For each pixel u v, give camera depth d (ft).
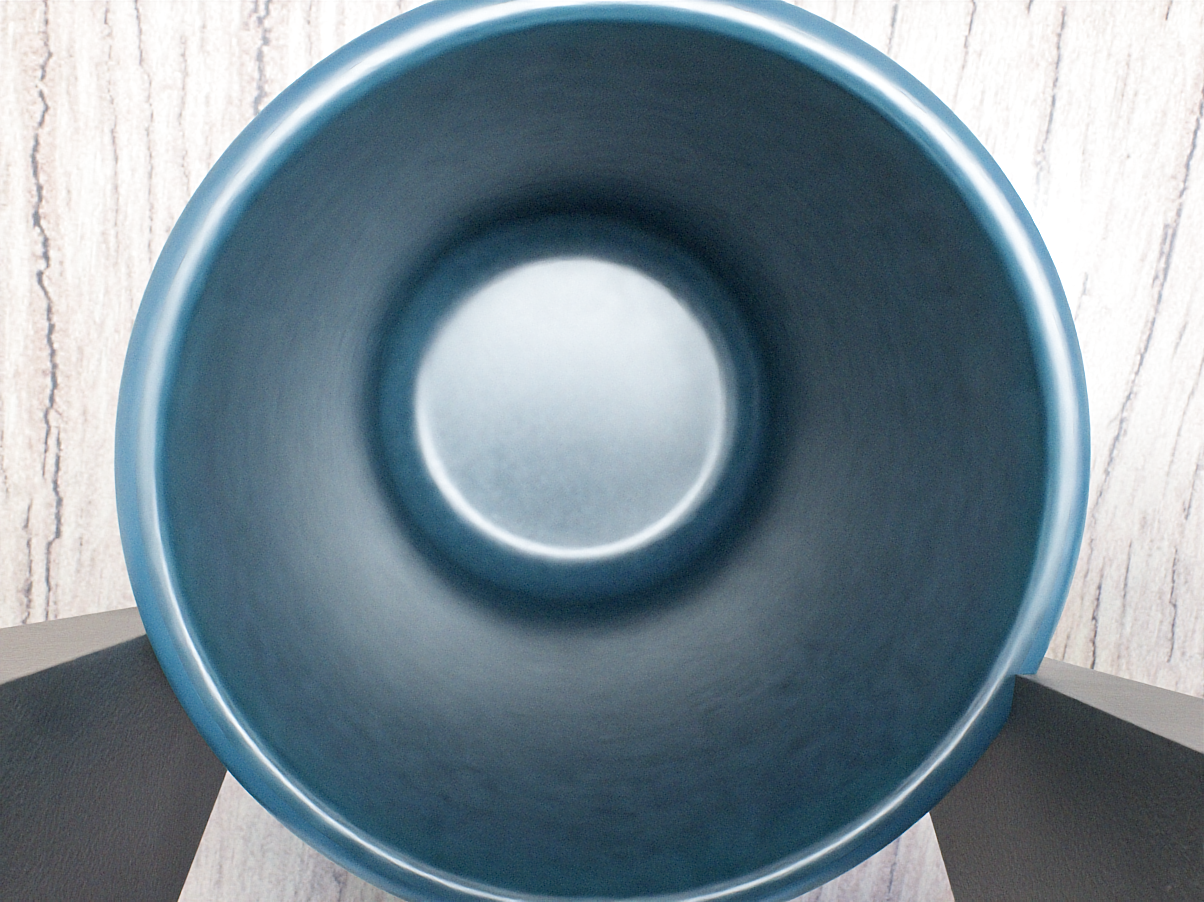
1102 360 0.626
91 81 0.565
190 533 0.269
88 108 0.567
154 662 0.265
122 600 0.597
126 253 0.577
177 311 0.250
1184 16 0.607
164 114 0.570
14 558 0.590
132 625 0.272
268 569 0.317
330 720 0.301
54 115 0.566
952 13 0.597
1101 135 0.611
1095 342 0.625
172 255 0.248
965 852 0.303
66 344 0.579
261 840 0.619
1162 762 0.207
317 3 0.570
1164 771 0.206
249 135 0.247
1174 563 0.644
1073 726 0.244
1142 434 0.633
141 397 0.251
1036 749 0.262
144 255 0.577
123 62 0.565
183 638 0.259
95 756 0.235
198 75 0.569
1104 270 0.620
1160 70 0.610
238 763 0.263
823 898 0.651
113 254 0.576
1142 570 0.643
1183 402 0.633
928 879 0.655
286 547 0.338
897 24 0.595
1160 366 0.630
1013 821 0.272
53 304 0.577
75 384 0.582
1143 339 0.627
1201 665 0.653
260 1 0.567
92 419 0.585
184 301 0.250
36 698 0.207
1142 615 0.646
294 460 0.363
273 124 0.247
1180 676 0.653
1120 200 0.616
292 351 0.345
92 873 0.237
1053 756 0.253
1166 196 0.618
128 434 0.252
